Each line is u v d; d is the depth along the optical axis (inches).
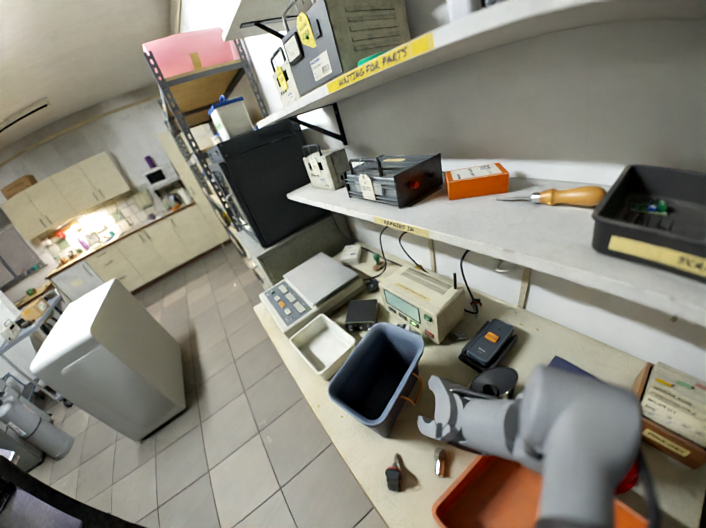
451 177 18.73
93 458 54.58
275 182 37.69
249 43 41.66
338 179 30.25
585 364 18.41
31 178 103.56
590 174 15.01
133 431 53.90
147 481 47.47
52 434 54.96
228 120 32.51
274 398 58.31
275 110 47.78
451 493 13.08
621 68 10.90
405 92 23.25
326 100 22.18
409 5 18.17
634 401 5.25
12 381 74.27
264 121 28.77
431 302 23.26
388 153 29.68
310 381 25.22
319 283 33.61
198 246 150.13
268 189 37.41
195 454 50.92
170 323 100.87
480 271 27.68
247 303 96.75
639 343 16.96
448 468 15.97
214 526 38.29
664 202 10.39
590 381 6.23
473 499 14.00
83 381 44.66
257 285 106.31
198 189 140.30
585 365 18.35
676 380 12.56
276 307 33.15
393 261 38.90
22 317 67.26
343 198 26.91
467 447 12.85
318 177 31.90
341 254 45.50
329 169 29.02
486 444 10.09
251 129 34.67
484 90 17.67
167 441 55.14
